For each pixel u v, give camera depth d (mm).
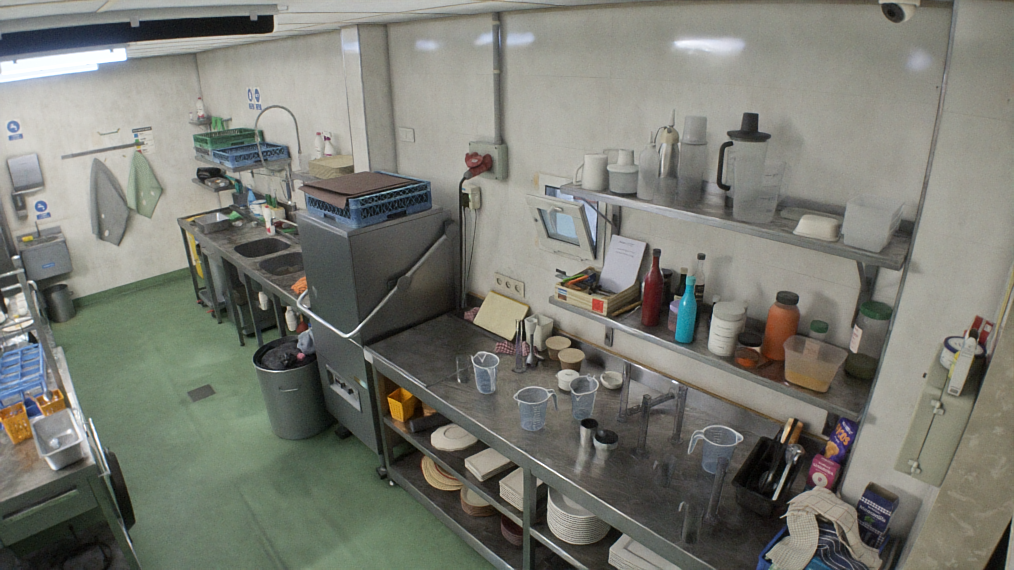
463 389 2507
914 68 1436
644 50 2058
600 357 2657
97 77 5147
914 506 1514
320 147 3937
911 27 1407
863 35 1510
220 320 5183
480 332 3004
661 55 2014
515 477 2424
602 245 2481
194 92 5888
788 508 1658
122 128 5462
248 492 3128
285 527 2888
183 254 6292
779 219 1689
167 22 1490
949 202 1263
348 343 2986
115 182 5544
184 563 2628
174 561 2635
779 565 1470
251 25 1667
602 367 2656
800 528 1544
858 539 1457
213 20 1580
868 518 1523
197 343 4823
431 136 3147
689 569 1645
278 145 4670
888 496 1514
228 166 4335
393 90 3286
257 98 4803
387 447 3086
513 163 2741
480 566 2665
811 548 1482
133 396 4030
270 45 4338
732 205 1814
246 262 4095
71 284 5484
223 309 5485
